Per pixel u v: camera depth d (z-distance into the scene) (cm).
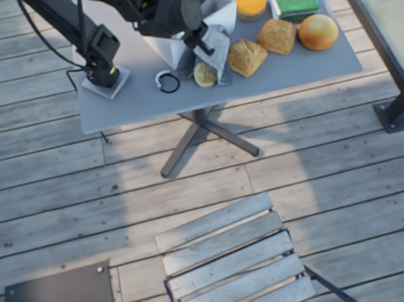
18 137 165.2
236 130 164.0
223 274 93.8
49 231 146.1
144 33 62.5
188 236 98.2
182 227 99.3
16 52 187.0
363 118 165.0
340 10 194.6
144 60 89.9
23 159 160.3
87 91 86.3
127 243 143.2
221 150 159.8
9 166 159.0
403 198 148.4
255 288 92.1
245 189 151.8
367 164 155.5
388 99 169.2
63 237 144.9
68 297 134.3
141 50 91.3
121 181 154.6
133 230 145.4
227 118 166.8
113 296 134.9
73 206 150.4
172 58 84.2
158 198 151.0
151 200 150.7
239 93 85.0
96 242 143.7
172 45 80.5
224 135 158.6
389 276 138.3
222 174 154.9
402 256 138.5
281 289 91.9
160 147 161.2
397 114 156.9
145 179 154.8
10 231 146.5
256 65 85.9
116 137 164.0
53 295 134.7
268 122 165.4
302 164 156.1
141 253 141.4
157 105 84.1
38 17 197.4
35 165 158.9
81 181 155.1
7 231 146.5
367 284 134.5
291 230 143.9
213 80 85.9
